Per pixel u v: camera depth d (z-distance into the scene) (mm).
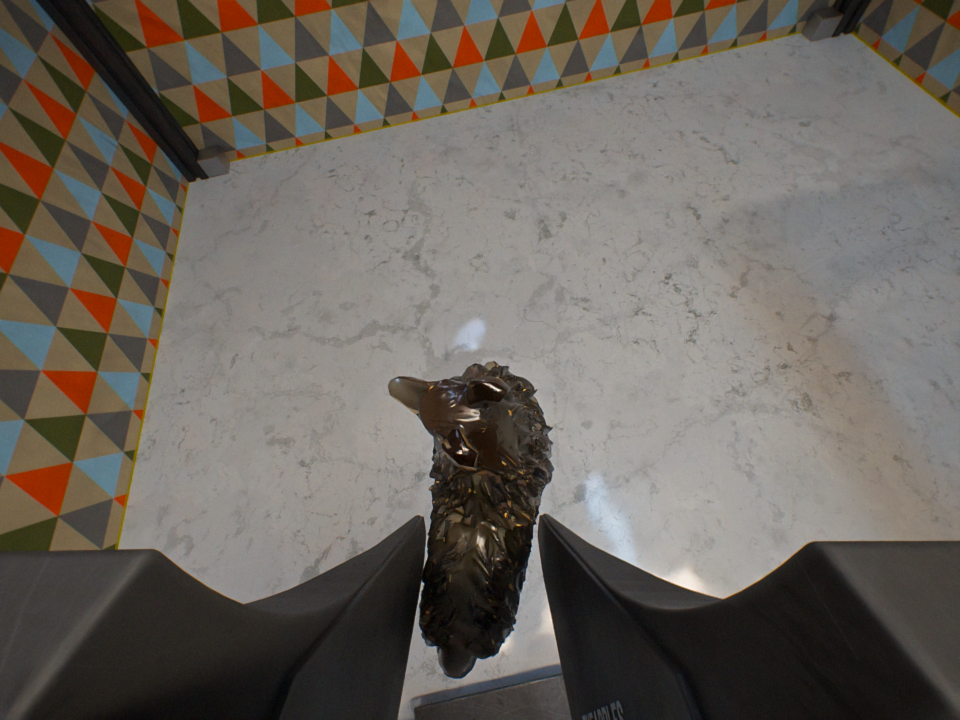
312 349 603
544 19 725
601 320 578
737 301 570
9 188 470
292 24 664
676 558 436
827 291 563
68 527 450
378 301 632
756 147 702
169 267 700
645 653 56
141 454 553
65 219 529
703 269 600
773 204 642
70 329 502
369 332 607
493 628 116
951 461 453
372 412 548
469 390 96
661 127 749
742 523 445
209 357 615
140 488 531
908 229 596
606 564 84
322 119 794
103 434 513
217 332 635
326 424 546
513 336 580
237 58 688
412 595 115
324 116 790
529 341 574
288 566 471
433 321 605
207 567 479
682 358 539
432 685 407
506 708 357
